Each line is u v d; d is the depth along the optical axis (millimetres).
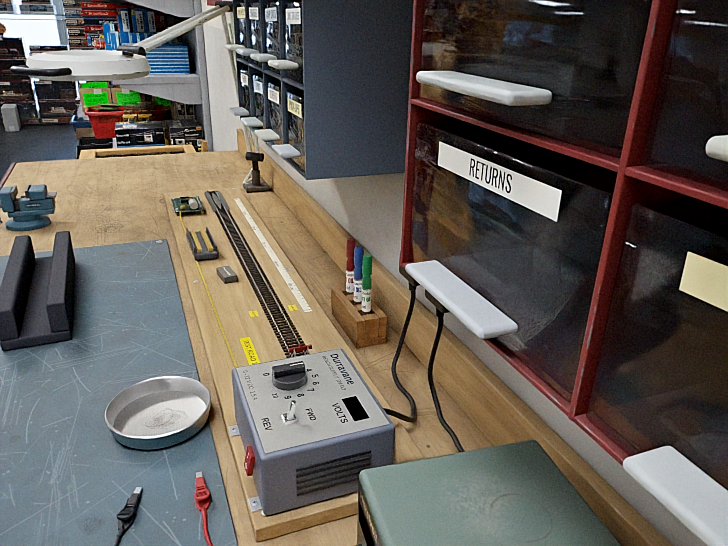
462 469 466
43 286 928
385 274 878
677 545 439
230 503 556
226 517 538
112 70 837
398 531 409
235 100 1954
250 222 1230
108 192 1463
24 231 1200
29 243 988
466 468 467
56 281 845
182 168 1696
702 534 205
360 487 458
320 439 513
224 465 602
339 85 681
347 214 1043
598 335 281
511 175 325
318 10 640
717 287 216
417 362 788
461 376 685
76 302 916
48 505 545
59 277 857
